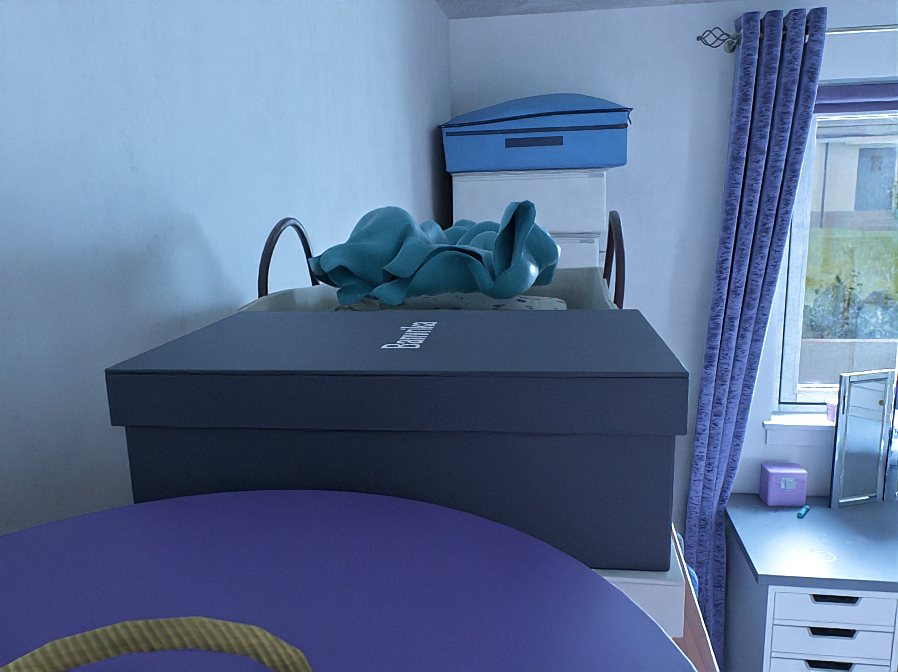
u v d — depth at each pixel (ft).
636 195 8.195
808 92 7.203
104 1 2.070
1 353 1.699
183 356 1.431
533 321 1.699
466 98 8.278
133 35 2.209
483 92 8.235
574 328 1.604
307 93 3.703
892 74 7.549
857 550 7.209
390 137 5.468
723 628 8.490
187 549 1.064
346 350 1.445
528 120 6.632
